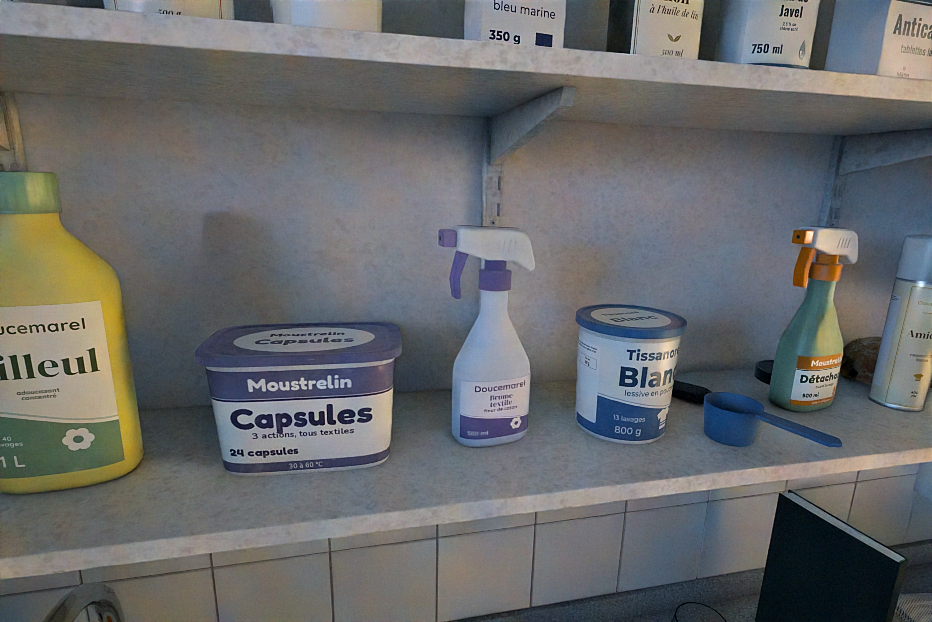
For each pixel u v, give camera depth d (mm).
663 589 858
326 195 603
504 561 778
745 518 869
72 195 547
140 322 591
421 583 754
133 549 384
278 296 619
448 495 449
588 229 688
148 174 558
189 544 393
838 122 590
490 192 634
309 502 435
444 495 449
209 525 404
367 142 600
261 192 587
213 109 557
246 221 591
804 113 528
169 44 314
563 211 674
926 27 522
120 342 448
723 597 893
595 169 670
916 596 895
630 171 681
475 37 443
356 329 528
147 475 469
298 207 600
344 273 630
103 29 304
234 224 589
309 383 453
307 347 468
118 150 546
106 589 555
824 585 740
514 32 445
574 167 663
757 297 775
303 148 586
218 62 354
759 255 758
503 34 441
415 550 738
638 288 726
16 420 418
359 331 521
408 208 628
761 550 896
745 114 544
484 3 430
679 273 735
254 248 600
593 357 542
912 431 589
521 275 682
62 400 425
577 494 463
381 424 483
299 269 617
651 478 482
